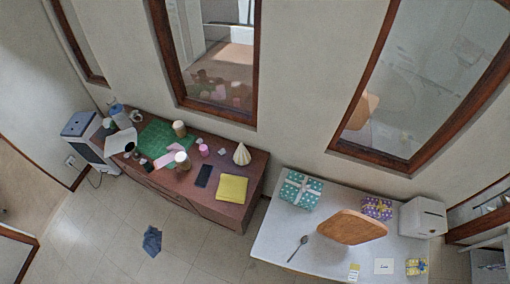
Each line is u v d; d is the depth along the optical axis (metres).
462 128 0.535
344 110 0.742
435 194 0.859
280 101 0.844
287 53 0.653
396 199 1.058
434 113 1.073
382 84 2.353
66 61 1.271
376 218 0.954
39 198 1.533
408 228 0.812
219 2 3.964
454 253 1.214
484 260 0.909
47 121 1.241
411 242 0.838
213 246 1.511
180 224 1.624
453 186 0.742
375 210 0.941
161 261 1.373
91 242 1.361
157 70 0.979
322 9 0.483
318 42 0.575
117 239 1.441
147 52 0.892
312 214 1.015
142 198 1.763
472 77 0.670
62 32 1.040
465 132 0.512
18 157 1.897
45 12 0.842
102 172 1.738
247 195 0.991
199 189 1.004
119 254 1.347
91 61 1.570
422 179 0.824
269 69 0.736
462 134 0.530
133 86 1.204
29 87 0.962
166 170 1.071
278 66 0.710
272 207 1.046
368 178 1.010
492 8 0.418
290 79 0.735
